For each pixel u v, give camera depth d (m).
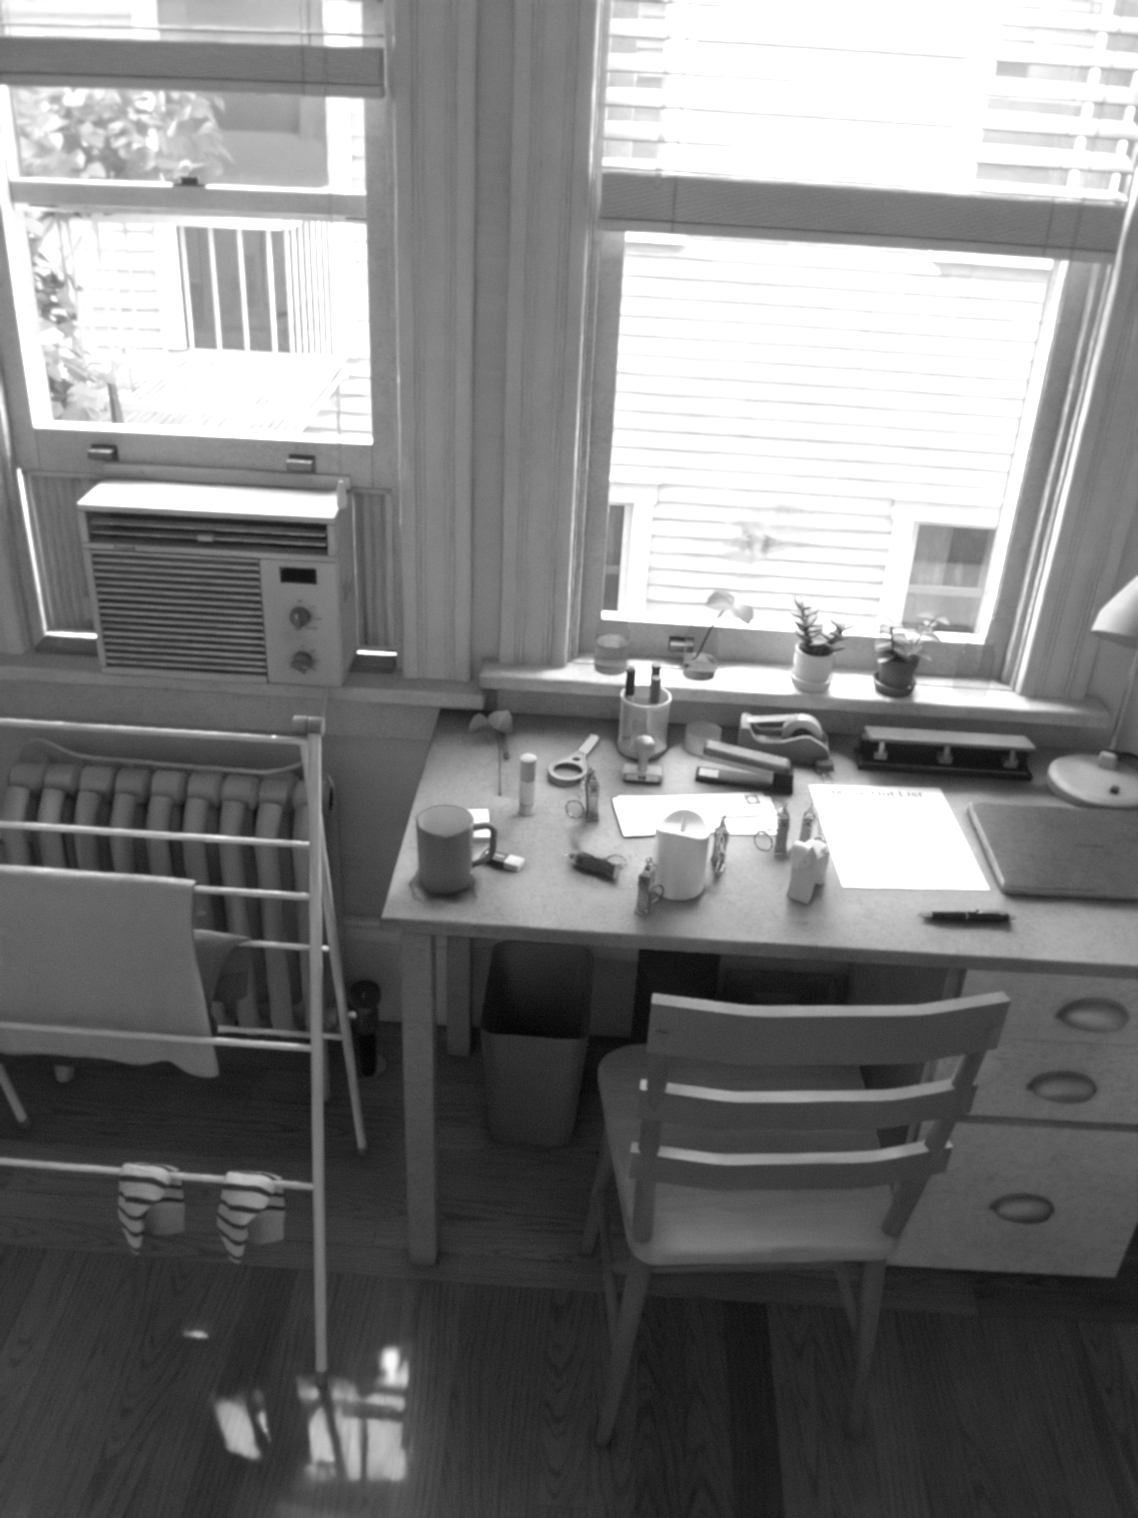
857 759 2.168
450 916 1.770
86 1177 2.281
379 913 2.548
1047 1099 1.881
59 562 2.263
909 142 1.812
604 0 1.760
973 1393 1.996
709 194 1.825
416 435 2.047
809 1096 1.477
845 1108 1.480
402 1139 2.396
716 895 1.839
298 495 2.119
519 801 1.988
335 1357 2.004
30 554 2.240
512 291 1.926
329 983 2.433
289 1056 2.567
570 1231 2.235
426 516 2.116
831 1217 1.721
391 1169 2.335
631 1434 1.917
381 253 1.971
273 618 2.131
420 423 2.039
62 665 2.245
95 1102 2.435
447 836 1.757
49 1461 1.834
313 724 1.639
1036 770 2.183
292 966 2.414
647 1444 1.904
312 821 1.672
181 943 1.730
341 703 2.297
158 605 2.133
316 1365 1.952
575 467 2.062
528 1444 1.896
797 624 2.121
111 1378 1.951
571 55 1.768
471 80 1.785
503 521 2.110
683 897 1.822
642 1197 1.606
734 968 2.544
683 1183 1.566
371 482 2.156
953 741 2.115
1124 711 2.098
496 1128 2.380
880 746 2.151
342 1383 1.967
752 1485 1.856
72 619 2.317
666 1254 1.665
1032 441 1.962
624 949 2.546
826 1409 1.965
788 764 2.075
